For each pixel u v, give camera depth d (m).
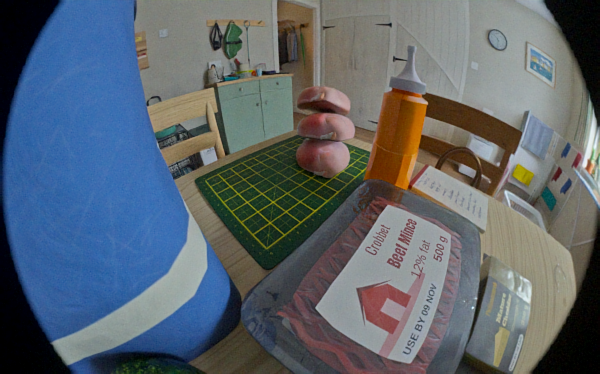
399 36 1.591
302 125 0.261
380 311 0.081
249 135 1.856
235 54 1.601
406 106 0.148
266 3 1.503
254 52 1.788
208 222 0.204
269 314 0.104
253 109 1.751
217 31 1.312
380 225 0.138
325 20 2.120
